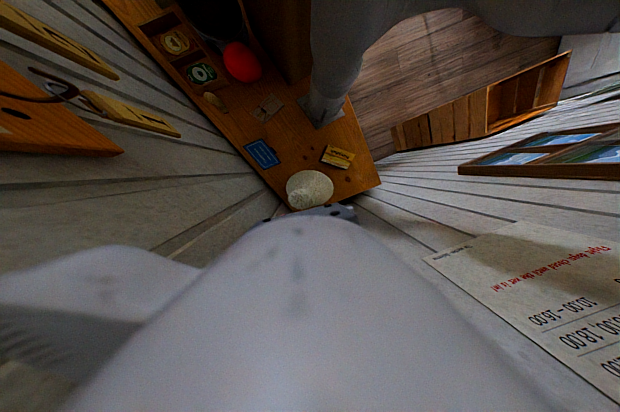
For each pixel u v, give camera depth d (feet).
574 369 0.350
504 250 0.665
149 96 0.756
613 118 1.451
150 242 0.368
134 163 0.460
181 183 0.603
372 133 4.192
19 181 0.257
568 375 0.351
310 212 0.303
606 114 1.594
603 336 0.376
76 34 0.585
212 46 0.991
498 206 0.941
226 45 0.965
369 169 1.761
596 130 1.231
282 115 1.333
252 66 1.004
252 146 1.371
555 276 0.518
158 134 0.638
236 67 0.976
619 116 1.443
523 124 2.427
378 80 3.588
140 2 0.908
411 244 0.919
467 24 3.363
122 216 0.352
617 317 0.394
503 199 0.998
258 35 0.990
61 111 0.319
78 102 0.427
